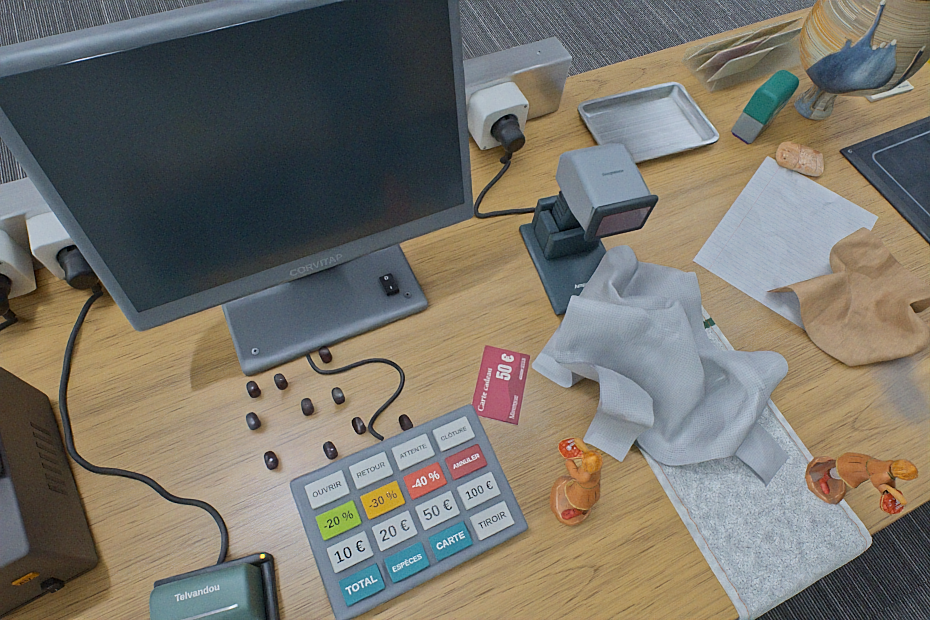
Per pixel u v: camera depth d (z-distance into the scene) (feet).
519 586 1.849
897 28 2.350
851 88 2.578
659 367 2.005
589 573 1.880
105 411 2.026
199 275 1.728
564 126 2.809
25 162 1.357
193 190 1.561
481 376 2.169
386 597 1.744
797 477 2.058
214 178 1.564
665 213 2.596
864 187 2.745
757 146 2.827
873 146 2.848
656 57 3.089
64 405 2.010
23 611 1.732
